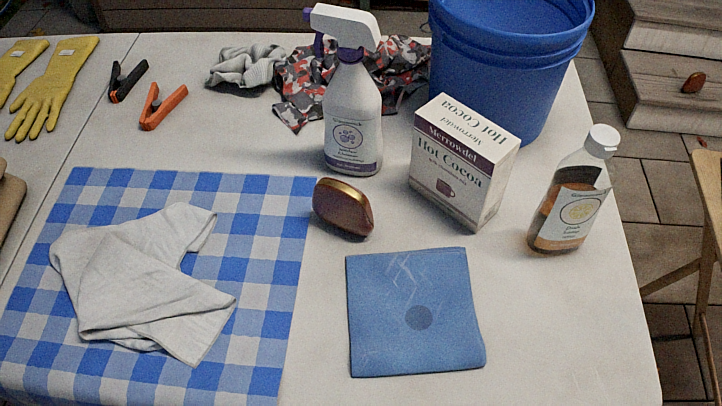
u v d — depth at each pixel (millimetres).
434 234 725
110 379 584
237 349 618
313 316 648
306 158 813
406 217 743
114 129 857
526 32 846
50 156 820
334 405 579
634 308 651
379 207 754
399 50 946
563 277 682
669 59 1919
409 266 684
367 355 601
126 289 646
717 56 1920
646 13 1803
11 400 628
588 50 2233
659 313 1441
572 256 702
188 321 633
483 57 675
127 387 579
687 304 1457
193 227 724
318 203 695
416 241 718
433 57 771
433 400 582
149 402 574
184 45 1005
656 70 1871
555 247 682
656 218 1658
